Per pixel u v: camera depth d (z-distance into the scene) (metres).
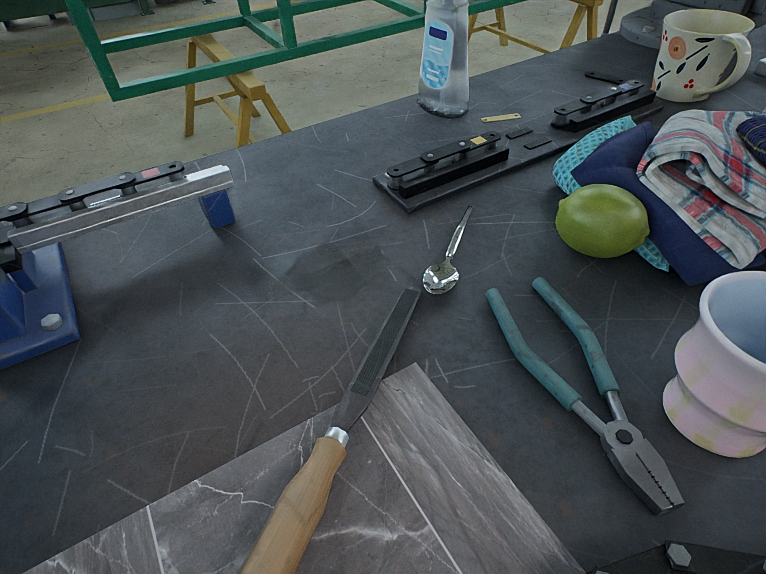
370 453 0.304
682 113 0.514
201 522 0.279
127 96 1.649
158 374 0.355
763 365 0.235
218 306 0.402
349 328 0.379
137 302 0.409
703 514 0.273
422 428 0.315
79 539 0.276
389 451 0.304
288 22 1.775
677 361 0.290
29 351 0.365
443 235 0.456
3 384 0.355
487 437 0.309
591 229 0.389
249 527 0.276
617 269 0.414
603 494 0.282
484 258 0.431
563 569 0.255
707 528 0.268
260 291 0.412
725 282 0.278
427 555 0.262
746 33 0.565
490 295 0.383
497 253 0.435
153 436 0.320
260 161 0.567
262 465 0.301
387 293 0.405
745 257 0.376
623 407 0.321
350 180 0.531
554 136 0.565
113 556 0.269
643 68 0.710
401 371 0.347
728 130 0.500
